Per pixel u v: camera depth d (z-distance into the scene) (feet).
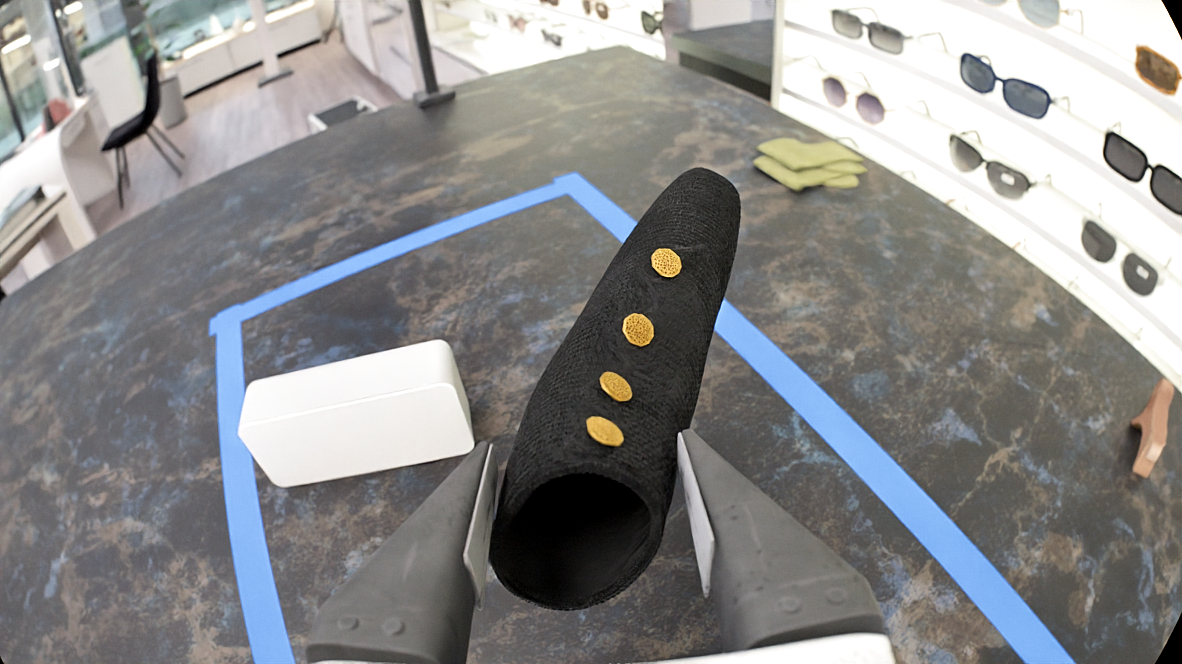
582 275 1.714
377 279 1.799
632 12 4.403
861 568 0.980
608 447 0.533
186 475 1.265
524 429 0.633
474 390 1.422
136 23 14.621
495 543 0.566
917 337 1.407
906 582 0.937
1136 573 0.765
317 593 1.035
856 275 1.614
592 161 2.237
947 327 1.420
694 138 2.331
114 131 9.284
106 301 1.943
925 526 1.016
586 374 0.647
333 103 11.620
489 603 1.017
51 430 1.400
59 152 7.379
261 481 1.250
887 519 1.047
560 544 0.658
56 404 1.494
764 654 0.301
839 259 1.675
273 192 2.401
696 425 1.287
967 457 1.115
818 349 1.416
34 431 1.398
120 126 9.531
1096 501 0.937
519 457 0.589
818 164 2.036
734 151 2.225
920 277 1.584
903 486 1.095
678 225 0.752
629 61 3.165
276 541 1.126
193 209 2.436
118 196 10.249
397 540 0.449
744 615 0.361
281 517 1.174
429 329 1.601
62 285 2.136
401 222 2.041
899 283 1.572
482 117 2.697
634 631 0.955
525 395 1.397
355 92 11.956
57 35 12.599
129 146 13.296
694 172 0.820
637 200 1.995
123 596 0.985
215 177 2.689
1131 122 1.541
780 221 1.842
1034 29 1.492
